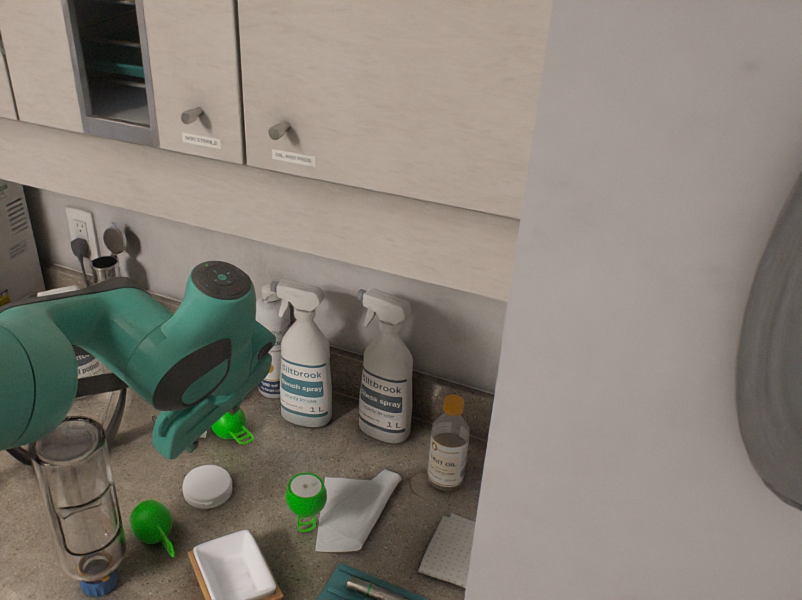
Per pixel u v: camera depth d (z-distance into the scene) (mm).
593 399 159
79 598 1093
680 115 126
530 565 190
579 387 159
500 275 839
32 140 1098
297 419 1380
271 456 1324
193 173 982
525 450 174
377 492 1236
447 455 1204
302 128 848
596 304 149
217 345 872
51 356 659
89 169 1070
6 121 1105
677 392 149
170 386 841
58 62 975
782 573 157
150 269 1583
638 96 127
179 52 879
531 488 178
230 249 1449
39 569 1136
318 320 1427
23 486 1278
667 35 121
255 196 951
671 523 164
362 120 808
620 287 145
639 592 177
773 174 123
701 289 138
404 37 743
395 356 1256
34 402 635
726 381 143
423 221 853
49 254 1721
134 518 1148
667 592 174
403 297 1309
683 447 154
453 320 1282
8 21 983
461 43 720
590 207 140
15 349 630
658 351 147
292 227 946
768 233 128
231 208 979
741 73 119
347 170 846
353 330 1398
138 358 849
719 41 118
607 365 154
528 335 159
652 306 143
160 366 839
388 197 860
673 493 160
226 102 880
